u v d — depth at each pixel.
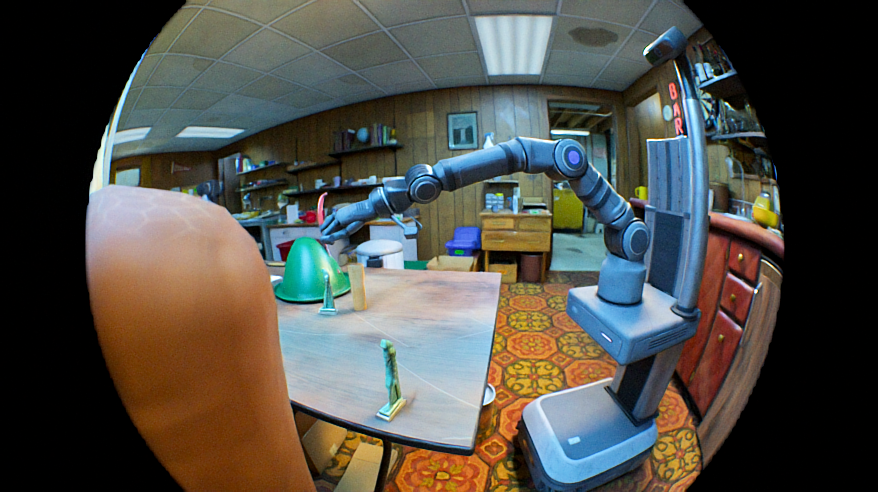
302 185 3.764
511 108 2.838
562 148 0.504
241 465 0.080
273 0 0.891
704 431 0.473
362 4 1.194
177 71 1.091
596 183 0.528
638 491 0.459
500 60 2.129
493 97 2.860
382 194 0.514
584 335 1.669
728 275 0.632
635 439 0.555
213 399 0.079
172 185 3.309
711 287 0.758
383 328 0.495
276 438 0.114
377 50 1.893
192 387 0.070
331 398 0.303
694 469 0.331
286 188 3.858
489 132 2.969
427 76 2.585
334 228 0.513
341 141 3.230
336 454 0.857
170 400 0.056
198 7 0.520
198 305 0.083
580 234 5.289
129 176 2.317
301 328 0.485
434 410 0.289
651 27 0.963
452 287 0.694
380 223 2.855
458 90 2.939
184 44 0.814
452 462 0.843
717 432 0.354
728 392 0.425
